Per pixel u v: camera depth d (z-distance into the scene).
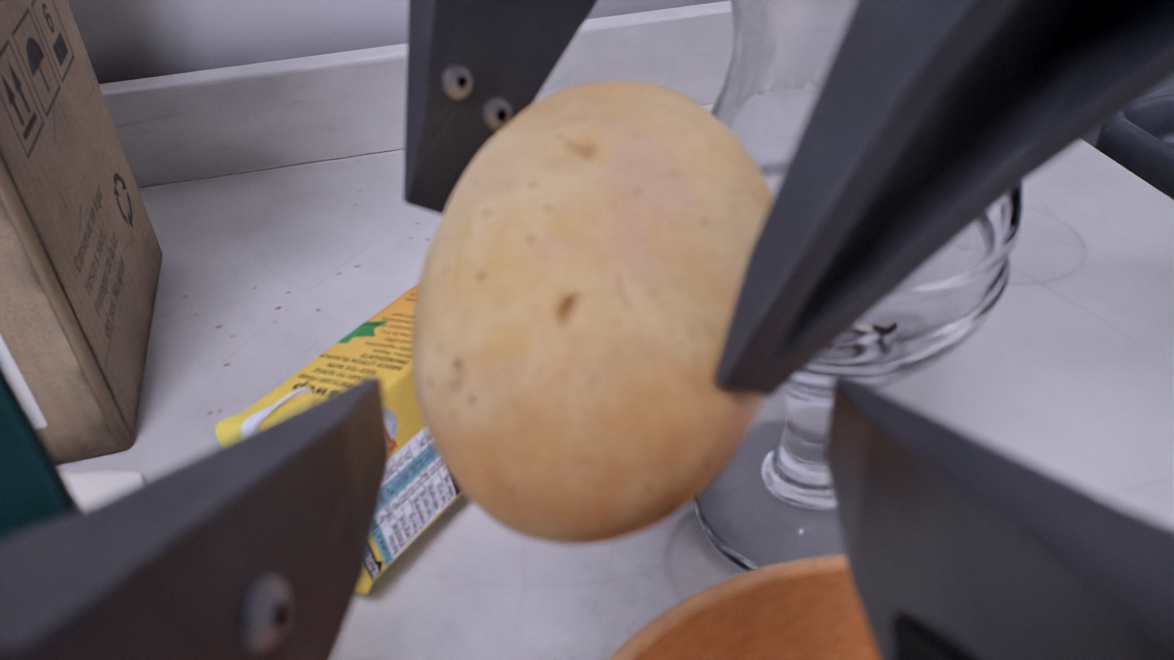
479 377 0.113
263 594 0.076
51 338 0.315
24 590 0.058
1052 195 0.455
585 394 0.108
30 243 0.296
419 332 0.126
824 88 0.099
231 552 0.072
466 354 0.116
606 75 0.538
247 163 0.525
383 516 0.279
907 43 0.091
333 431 0.089
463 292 0.120
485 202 0.131
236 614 0.074
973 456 0.078
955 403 0.343
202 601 0.069
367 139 0.531
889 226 0.113
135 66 0.514
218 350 0.397
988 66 0.108
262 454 0.081
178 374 0.385
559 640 0.273
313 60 0.507
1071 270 0.404
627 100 0.145
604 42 0.527
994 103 0.112
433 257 0.133
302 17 0.517
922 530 0.079
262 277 0.441
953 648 0.075
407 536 0.288
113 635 0.059
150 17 0.501
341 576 0.093
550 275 0.115
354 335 0.309
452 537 0.307
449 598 0.288
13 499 0.108
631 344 0.110
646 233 0.119
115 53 0.508
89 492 0.325
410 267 0.439
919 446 0.081
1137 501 0.301
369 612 0.285
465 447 0.114
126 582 0.060
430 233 0.463
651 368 0.109
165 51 0.513
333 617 0.091
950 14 0.088
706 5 0.538
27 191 0.297
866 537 0.091
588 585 0.288
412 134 0.168
